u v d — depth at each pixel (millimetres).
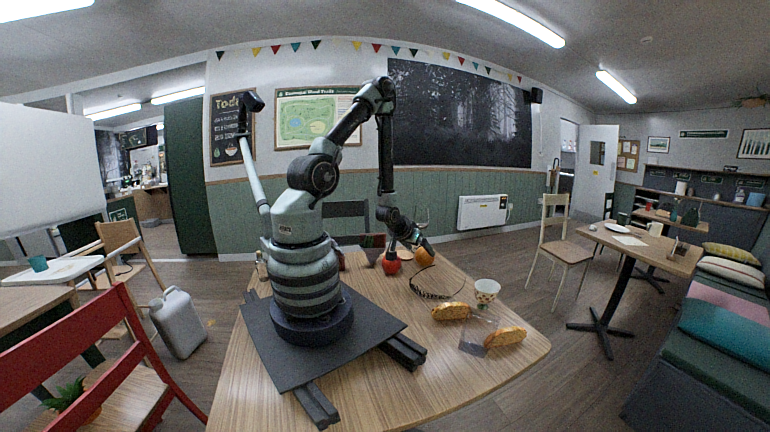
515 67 2463
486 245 2769
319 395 270
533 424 609
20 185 594
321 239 392
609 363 764
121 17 745
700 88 1164
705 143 1479
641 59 1178
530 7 1115
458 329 471
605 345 864
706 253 926
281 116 2078
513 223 3224
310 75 2051
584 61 1653
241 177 2129
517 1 1092
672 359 375
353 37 2035
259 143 2099
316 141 396
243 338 411
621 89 1857
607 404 562
